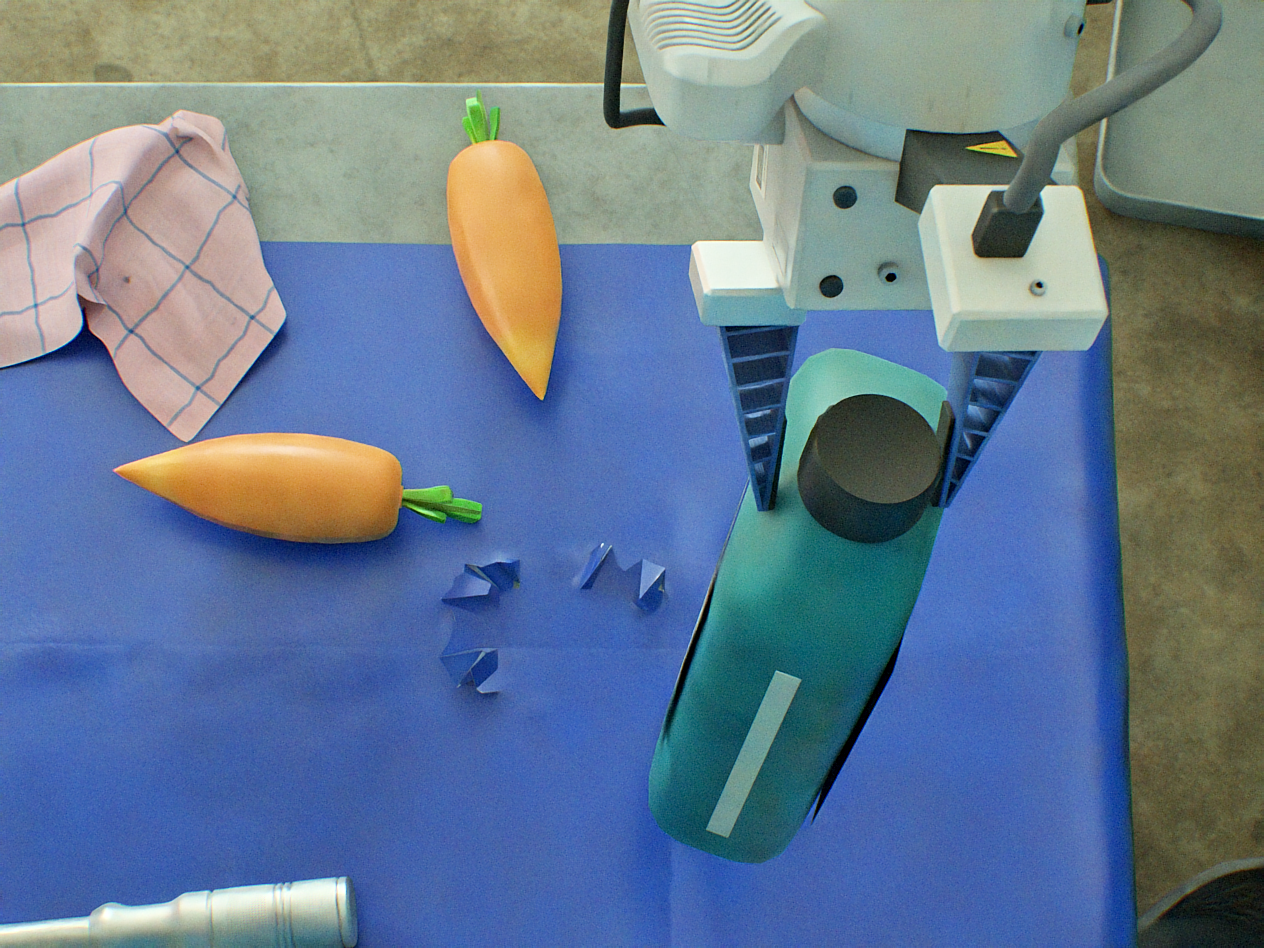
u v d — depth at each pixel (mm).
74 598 978
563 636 975
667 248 1018
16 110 1035
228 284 1003
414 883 948
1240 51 2001
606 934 943
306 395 1001
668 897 947
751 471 697
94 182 1001
